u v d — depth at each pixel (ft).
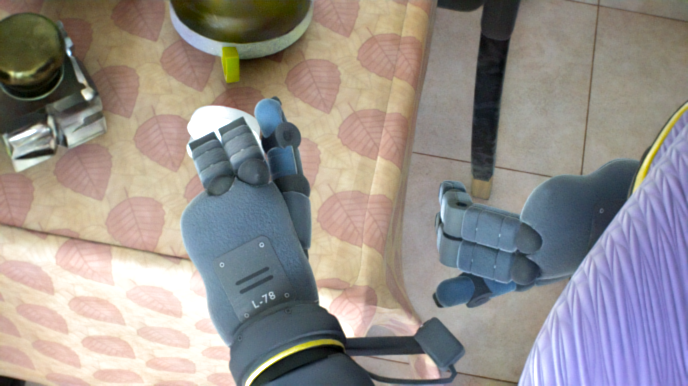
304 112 3.071
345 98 3.093
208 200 2.380
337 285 2.864
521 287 2.501
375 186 2.982
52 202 2.934
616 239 1.590
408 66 3.144
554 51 6.192
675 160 1.643
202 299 2.907
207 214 2.373
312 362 2.283
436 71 6.113
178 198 2.950
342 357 2.300
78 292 2.999
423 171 5.854
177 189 2.960
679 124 2.048
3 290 3.086
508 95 6.064
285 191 2.447
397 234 3.195
